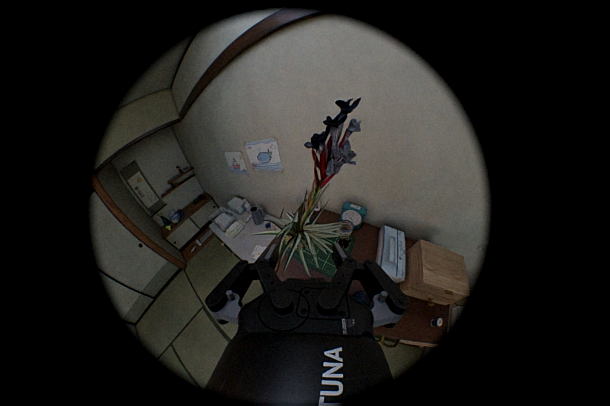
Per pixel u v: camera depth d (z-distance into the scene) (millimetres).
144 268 866
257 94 378
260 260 106
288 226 174
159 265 1092
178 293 1097
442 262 182
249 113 469
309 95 301
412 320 171
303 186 614
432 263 197
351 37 97
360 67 162
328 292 57
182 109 698
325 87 258
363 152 341
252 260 736
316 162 82
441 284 142
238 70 309
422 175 248
